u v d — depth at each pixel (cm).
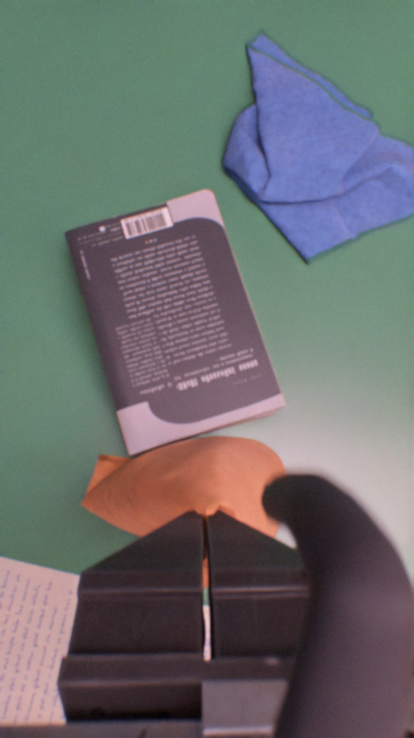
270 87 48.7
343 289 47.8
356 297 47.7
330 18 52.1
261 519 28.8
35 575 43.8
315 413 46.0
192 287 41.5
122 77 51.0
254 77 50.0
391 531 44.5
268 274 48.0
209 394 40.2
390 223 48.5
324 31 51.9
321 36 51.8
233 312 41.3
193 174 49.5
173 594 11.7
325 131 48.0
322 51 51.5
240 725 9.3
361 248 48.4
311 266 48.1
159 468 27.9
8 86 50.8
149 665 10.2
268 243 48.4
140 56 51.4
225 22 52.0
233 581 11.8
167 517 25.8
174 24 51.9
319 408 46.1
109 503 38.4
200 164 49.6
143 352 40.5
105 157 49.7
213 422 39.8
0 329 47.1
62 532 44.4
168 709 10.4
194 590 11.6
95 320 40.9
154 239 42.1
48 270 47.9
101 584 11.7
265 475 32.2
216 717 9.4
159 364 40.4
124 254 41.8
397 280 47.9
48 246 48.3
